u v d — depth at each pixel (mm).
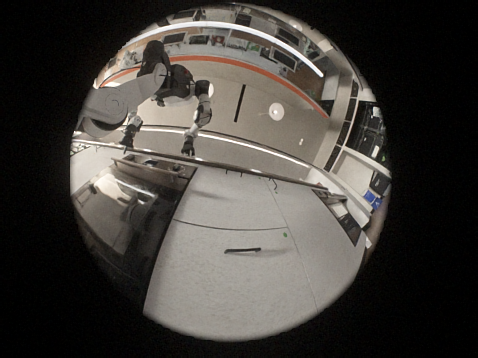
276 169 1957
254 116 2621
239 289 109
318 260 150
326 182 1439
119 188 306
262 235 248
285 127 2776
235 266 158
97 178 150
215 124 2738
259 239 235
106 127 90
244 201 370
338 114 1865
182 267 126
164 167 407
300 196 504
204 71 1571
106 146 371
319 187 737
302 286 93
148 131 1346
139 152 467
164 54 173
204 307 63
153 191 266
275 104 1545
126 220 330
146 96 210
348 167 1672
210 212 286
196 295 82
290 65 800
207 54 762
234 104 2414
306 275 118
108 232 169
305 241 227
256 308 68
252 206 355
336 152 1927
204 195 344
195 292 87
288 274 135
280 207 380
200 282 110
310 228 282
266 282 123
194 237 200
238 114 2609
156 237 152
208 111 555
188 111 2432
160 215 207
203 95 520
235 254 186
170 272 106
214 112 2527
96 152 256
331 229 269
